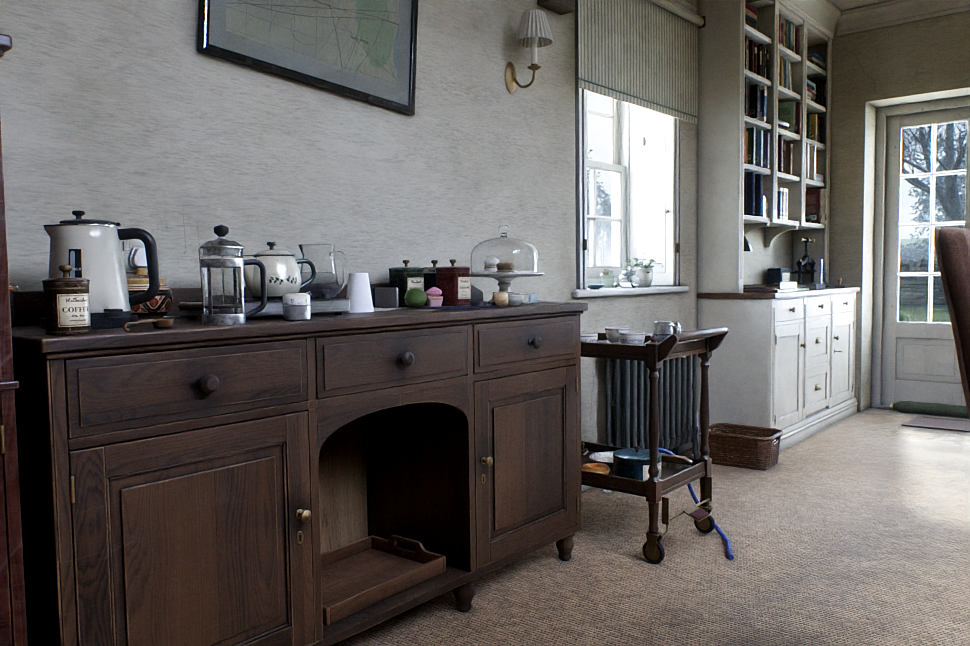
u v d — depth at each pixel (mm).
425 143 2721
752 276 4989
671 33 3943
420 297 2362
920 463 3929
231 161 2152
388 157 2591
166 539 1541
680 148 4180
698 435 4410
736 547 2770
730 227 4241
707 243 4332
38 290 1788
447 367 2133
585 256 3505
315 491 1812
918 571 2528
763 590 2394
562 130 3345
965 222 5163
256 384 1677
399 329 1991
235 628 1665
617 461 2769
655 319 4026
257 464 1694
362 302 2135
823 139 5339
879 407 5506
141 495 1500
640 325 3909
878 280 5484
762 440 3799
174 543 1554
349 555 2358
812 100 5127
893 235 5442
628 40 3622
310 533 1804
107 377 1436
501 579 2507
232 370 1632
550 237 3302
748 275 4939
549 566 2613
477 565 2262
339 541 2442
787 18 4764
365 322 1884
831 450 4237
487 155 2975
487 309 2233
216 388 1567
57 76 1805
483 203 2966
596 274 4125
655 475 2599
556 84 3302
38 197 1782
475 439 2239
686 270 4278
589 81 3363
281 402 1731
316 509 1816
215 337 1582
